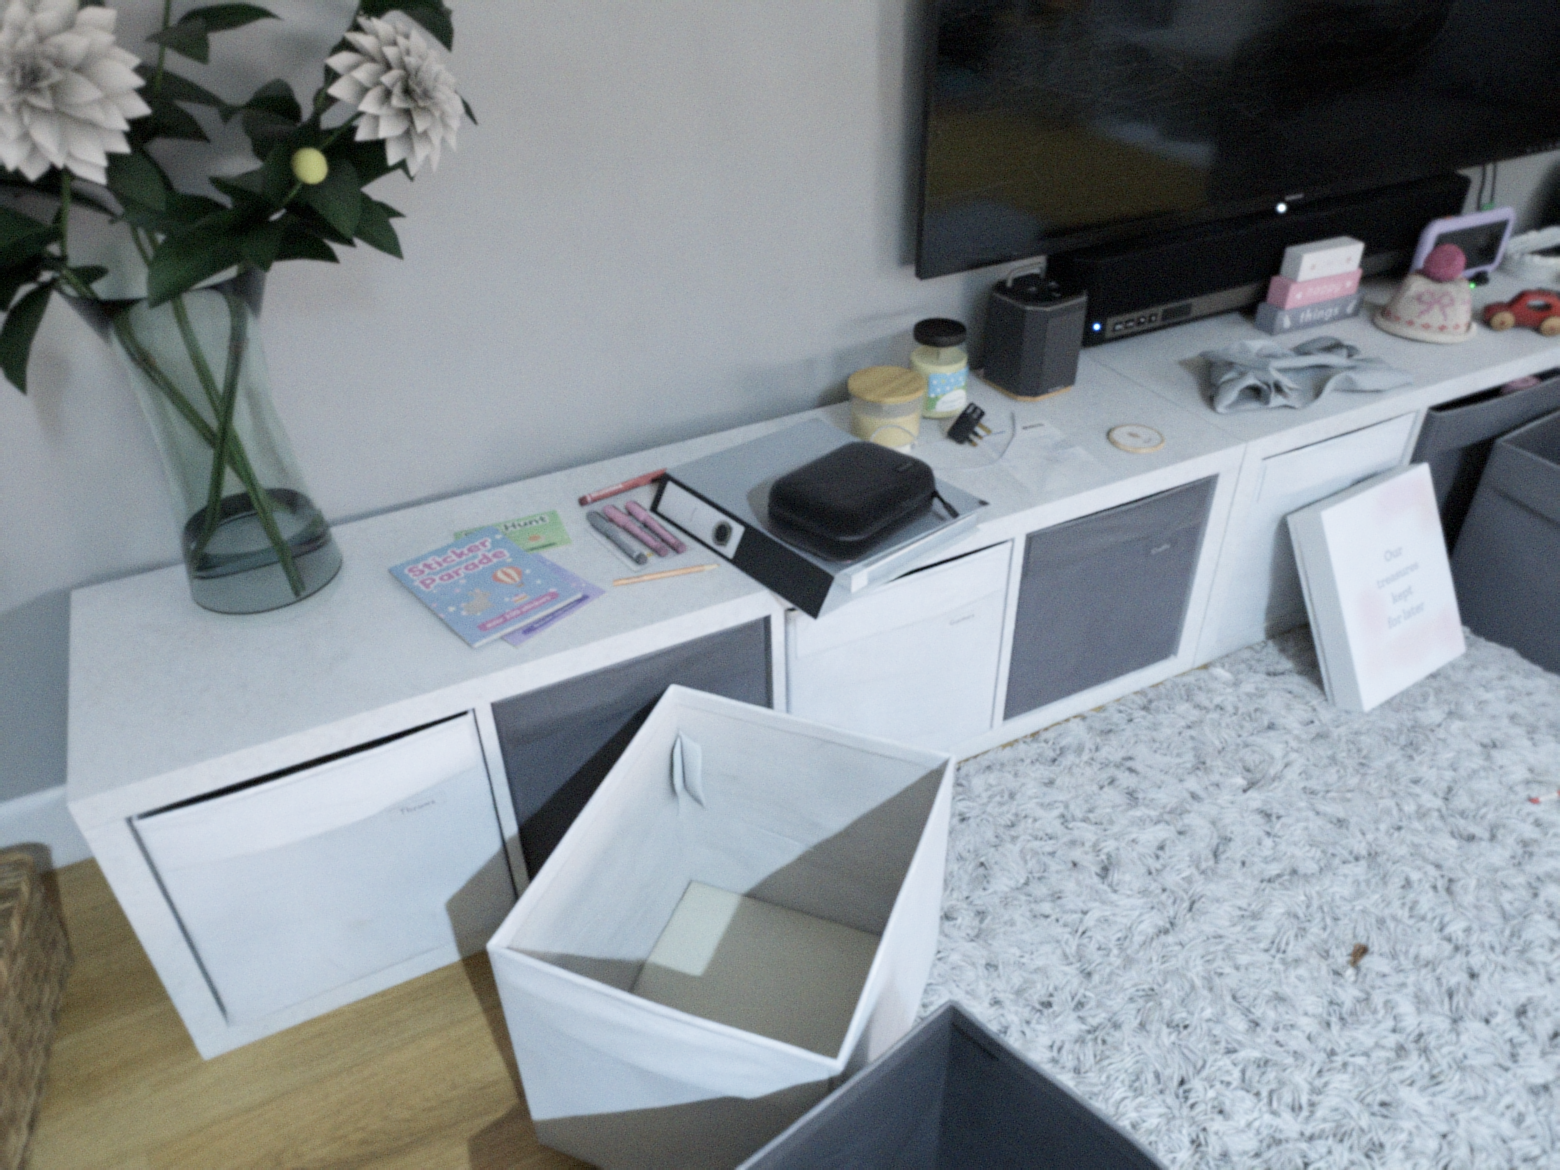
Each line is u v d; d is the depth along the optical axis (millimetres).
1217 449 1558
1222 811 1534
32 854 1471
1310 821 1515
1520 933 1361
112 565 1347
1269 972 1322
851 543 1224
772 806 1322
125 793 1054
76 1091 1237
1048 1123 901
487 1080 1241
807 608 1254
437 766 1193
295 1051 1273
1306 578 1676
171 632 1246
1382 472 1777
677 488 1411
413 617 1263
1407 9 1762
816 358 1665
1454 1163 1133
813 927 1382
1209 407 1665
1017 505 1443
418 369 1398
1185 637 1751
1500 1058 1228
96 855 1073
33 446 1243
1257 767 1605
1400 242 2003
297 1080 1244
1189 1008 1288
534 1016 1020
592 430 1553
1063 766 1609
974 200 1568
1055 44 1502
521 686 1204
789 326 1615
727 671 1335
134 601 1296
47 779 1445
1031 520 1447
